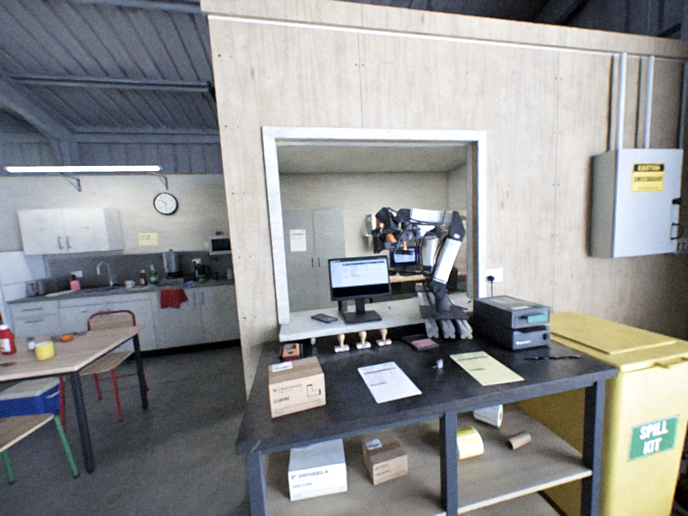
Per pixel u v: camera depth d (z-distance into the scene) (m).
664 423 1.062
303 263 3.677
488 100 1.426
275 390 0.742
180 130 3.866
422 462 1.024
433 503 0.869
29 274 3.234
